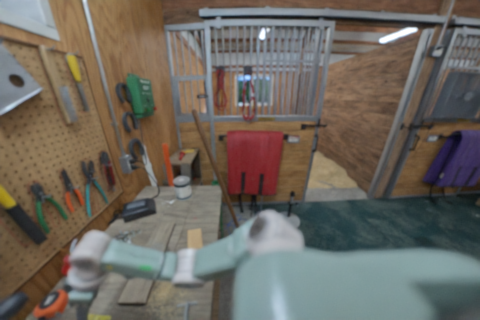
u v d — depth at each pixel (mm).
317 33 1540
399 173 2073
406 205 2117
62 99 521
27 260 420
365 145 2462
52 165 504
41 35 479
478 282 134
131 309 445
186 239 701
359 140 2587
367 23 1465
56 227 508
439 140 1896
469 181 1865
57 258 523
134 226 772
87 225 628
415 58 1606
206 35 1468
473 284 136
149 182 1230
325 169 3092
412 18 1381
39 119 465
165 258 322
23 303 284
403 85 1821
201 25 1486
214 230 751
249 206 2240
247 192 1918
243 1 1428
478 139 1689
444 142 1896
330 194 2466
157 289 501
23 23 427
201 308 452
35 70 450
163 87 1507
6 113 385
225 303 1146
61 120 535
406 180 2126
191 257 328
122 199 902
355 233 1719
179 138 1945
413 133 1864
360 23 1466
